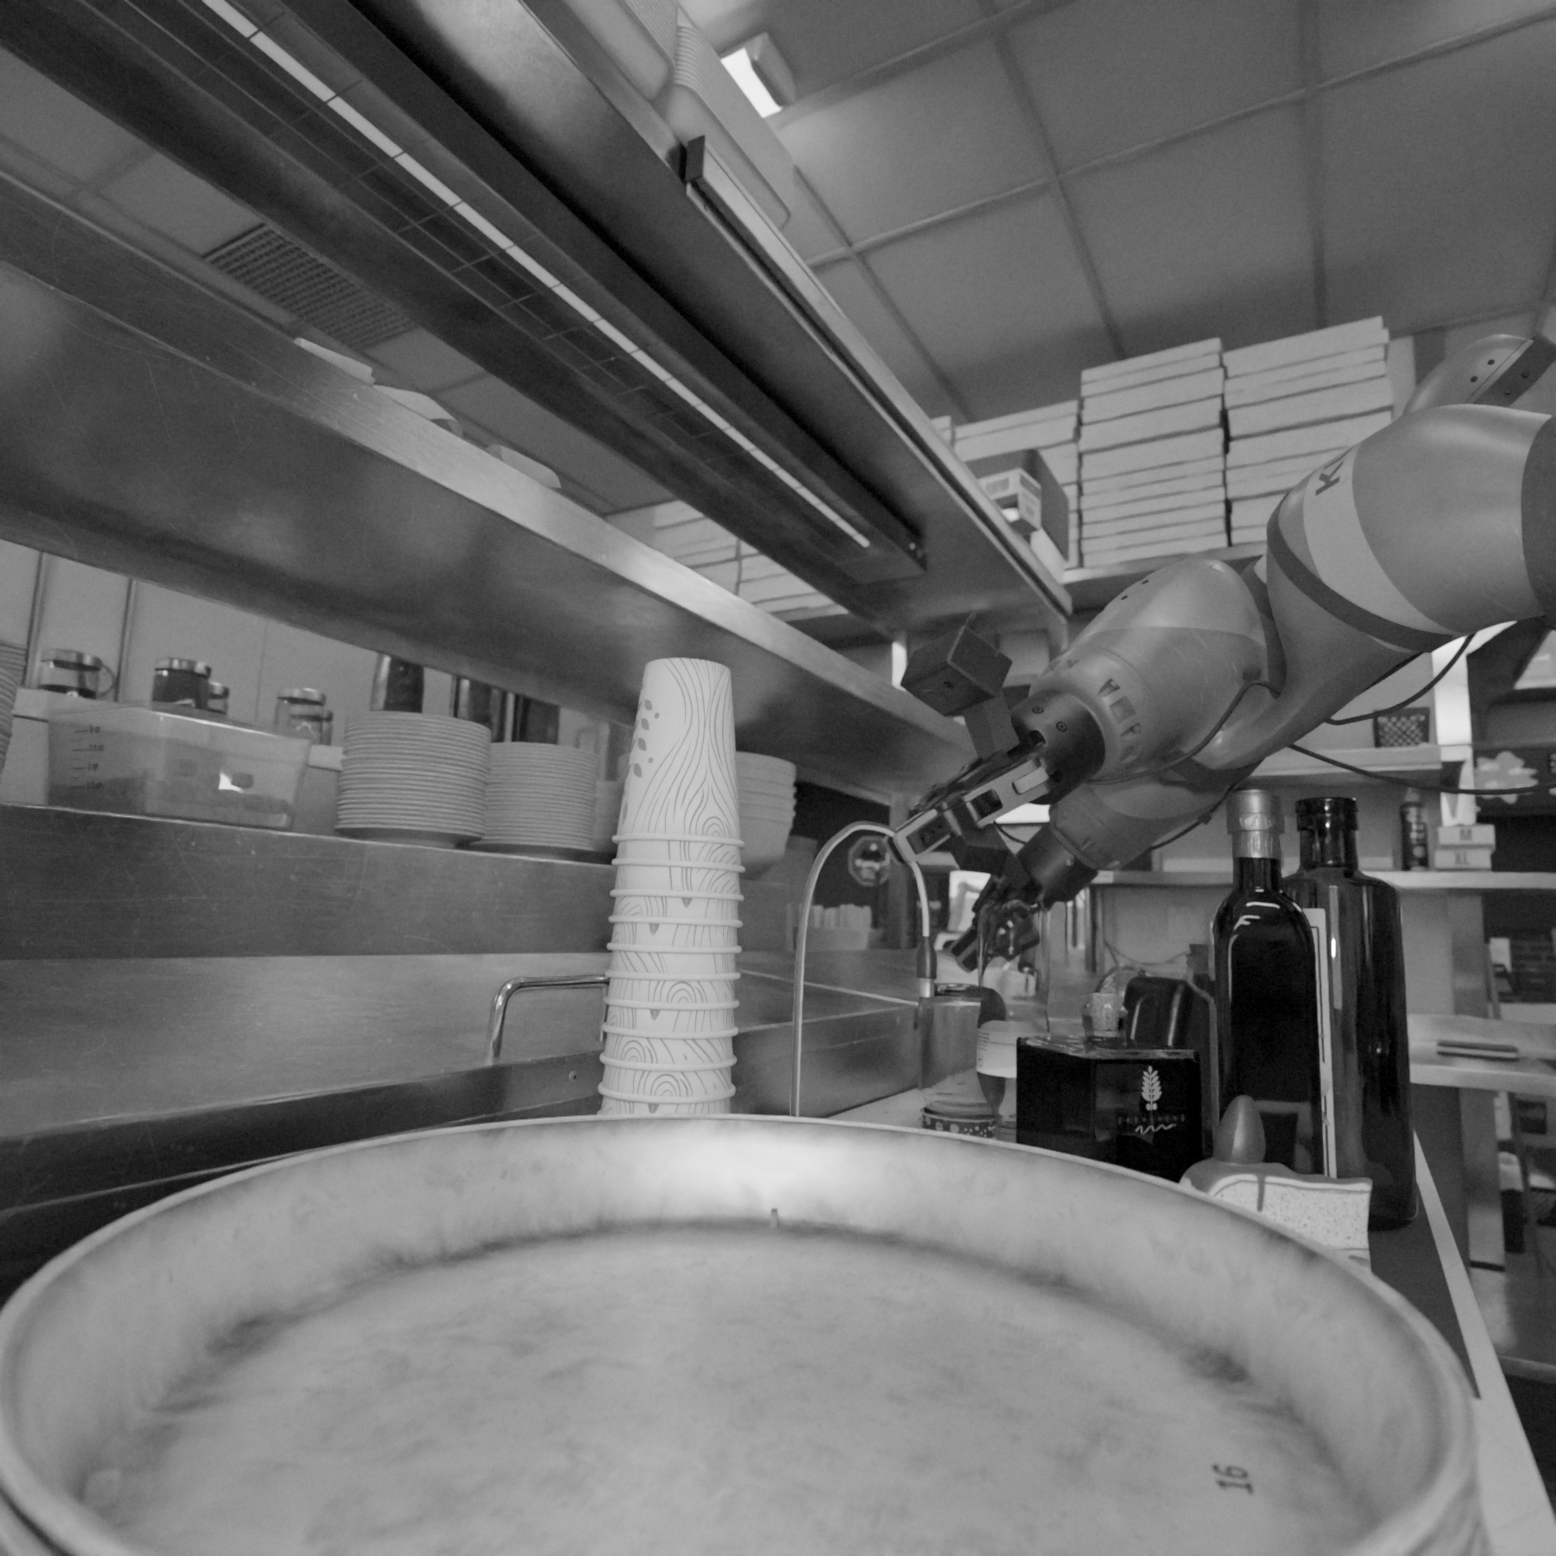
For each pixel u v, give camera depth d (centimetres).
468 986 85.0
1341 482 58.4
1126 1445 29.7
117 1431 28.2
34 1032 51.4
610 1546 24.1
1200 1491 27.4
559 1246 45.7
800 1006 62.2
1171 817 95.9
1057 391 368.0
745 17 220.5
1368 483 56.6
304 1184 40.2
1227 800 64.3
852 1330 37.4
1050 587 221.5
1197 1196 40.4
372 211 105.1
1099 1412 31.7
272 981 75.2
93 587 290.8
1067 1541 24.9
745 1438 29.3
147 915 81.6
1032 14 216.4
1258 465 300.5
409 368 368.6
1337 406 291.0
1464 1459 20.1
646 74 96.2
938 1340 36.8
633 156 104.0
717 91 104.6
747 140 109.5
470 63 93.3
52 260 51.4
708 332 134.6
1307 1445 30.1
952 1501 26.5
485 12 88.0
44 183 279.9
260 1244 37.4
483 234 114.5
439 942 107.7
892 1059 107.5
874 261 299.8
